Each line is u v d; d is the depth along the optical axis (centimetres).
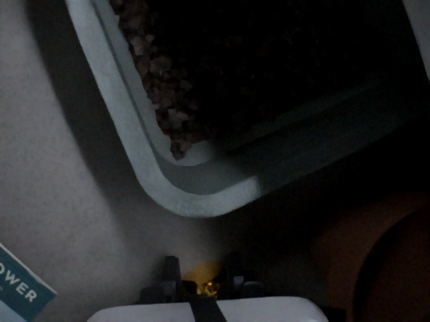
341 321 19.8
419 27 8.3
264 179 18.4
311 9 21.3
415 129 30.8
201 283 26.0
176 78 21.0
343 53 22.5
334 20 22.4
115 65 16.4
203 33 20.2
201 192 18.1
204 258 28.6
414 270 27.8
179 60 20.4
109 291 27.5
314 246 28.7
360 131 19.1
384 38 22.9
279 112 22.4
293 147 19.5
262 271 29.7
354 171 30.1
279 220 29.4
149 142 17.2
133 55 19.9
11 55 24.0
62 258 26.5
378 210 23.0
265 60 22.0
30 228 25.8
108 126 26.0
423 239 27.3
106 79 16.4
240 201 18.3
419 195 23.2
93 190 26.3
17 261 25.6
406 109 19.5
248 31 21.5
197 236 28.3
